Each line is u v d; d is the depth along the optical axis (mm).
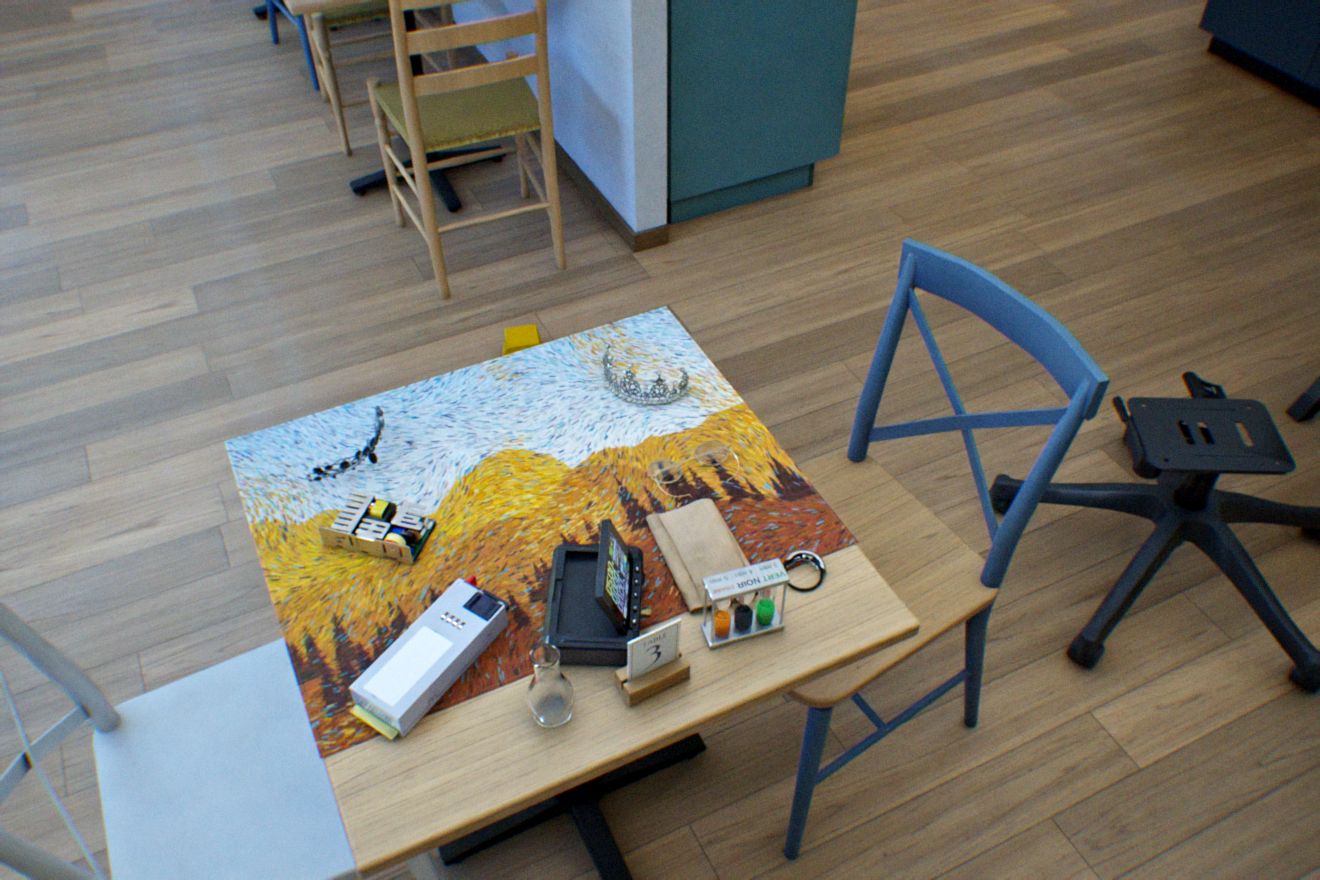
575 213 3354
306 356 2880
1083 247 3201
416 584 1396
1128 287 3061
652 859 1903
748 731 2079
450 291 3077
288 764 1535
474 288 3086
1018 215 3324
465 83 2683
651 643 1228
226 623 2269
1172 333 2915
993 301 1635
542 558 1424
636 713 1261
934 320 2964
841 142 3644
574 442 1577
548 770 1211
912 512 1860
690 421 1606
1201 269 3118
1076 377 1519
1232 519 2251
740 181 3275
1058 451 1562
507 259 3184
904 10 4380
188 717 1590
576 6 3038
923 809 1964
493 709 1266
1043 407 2714
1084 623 2249
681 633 1340
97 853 1920
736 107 3099
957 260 1667
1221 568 2175
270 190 3463
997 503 2440
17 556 2403
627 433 1589
